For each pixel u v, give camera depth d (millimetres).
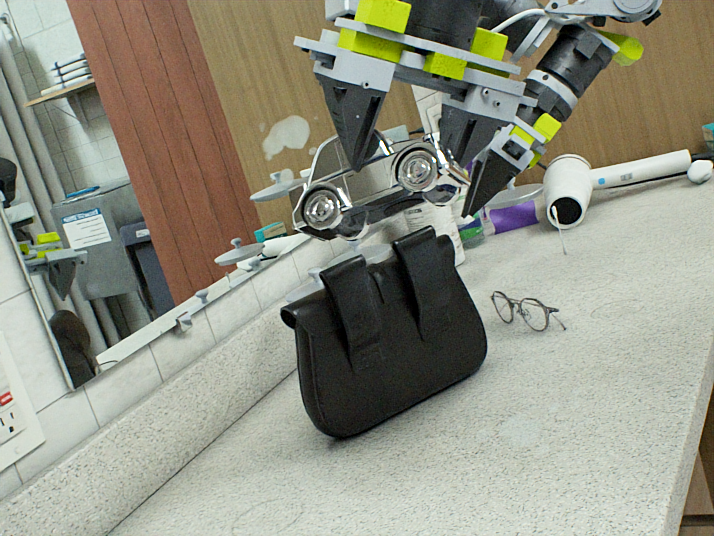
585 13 928
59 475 884
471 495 772
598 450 778
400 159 669
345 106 655
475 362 1022
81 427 943
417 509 778
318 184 693
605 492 712
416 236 962
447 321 1001
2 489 852
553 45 972
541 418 871
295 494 879
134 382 1018
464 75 682
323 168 700
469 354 1018
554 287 1243
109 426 956
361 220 728
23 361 895
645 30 1696
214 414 1092
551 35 1774
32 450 887
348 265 927
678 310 1025
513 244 1535
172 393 1036
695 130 1713
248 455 1010
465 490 784
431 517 758
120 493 946
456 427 911
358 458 913
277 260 1291
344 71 642
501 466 805
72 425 934
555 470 769
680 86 1700
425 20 656
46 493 868
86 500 907
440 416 949
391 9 637
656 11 950
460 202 1582
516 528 702
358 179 684
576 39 954
